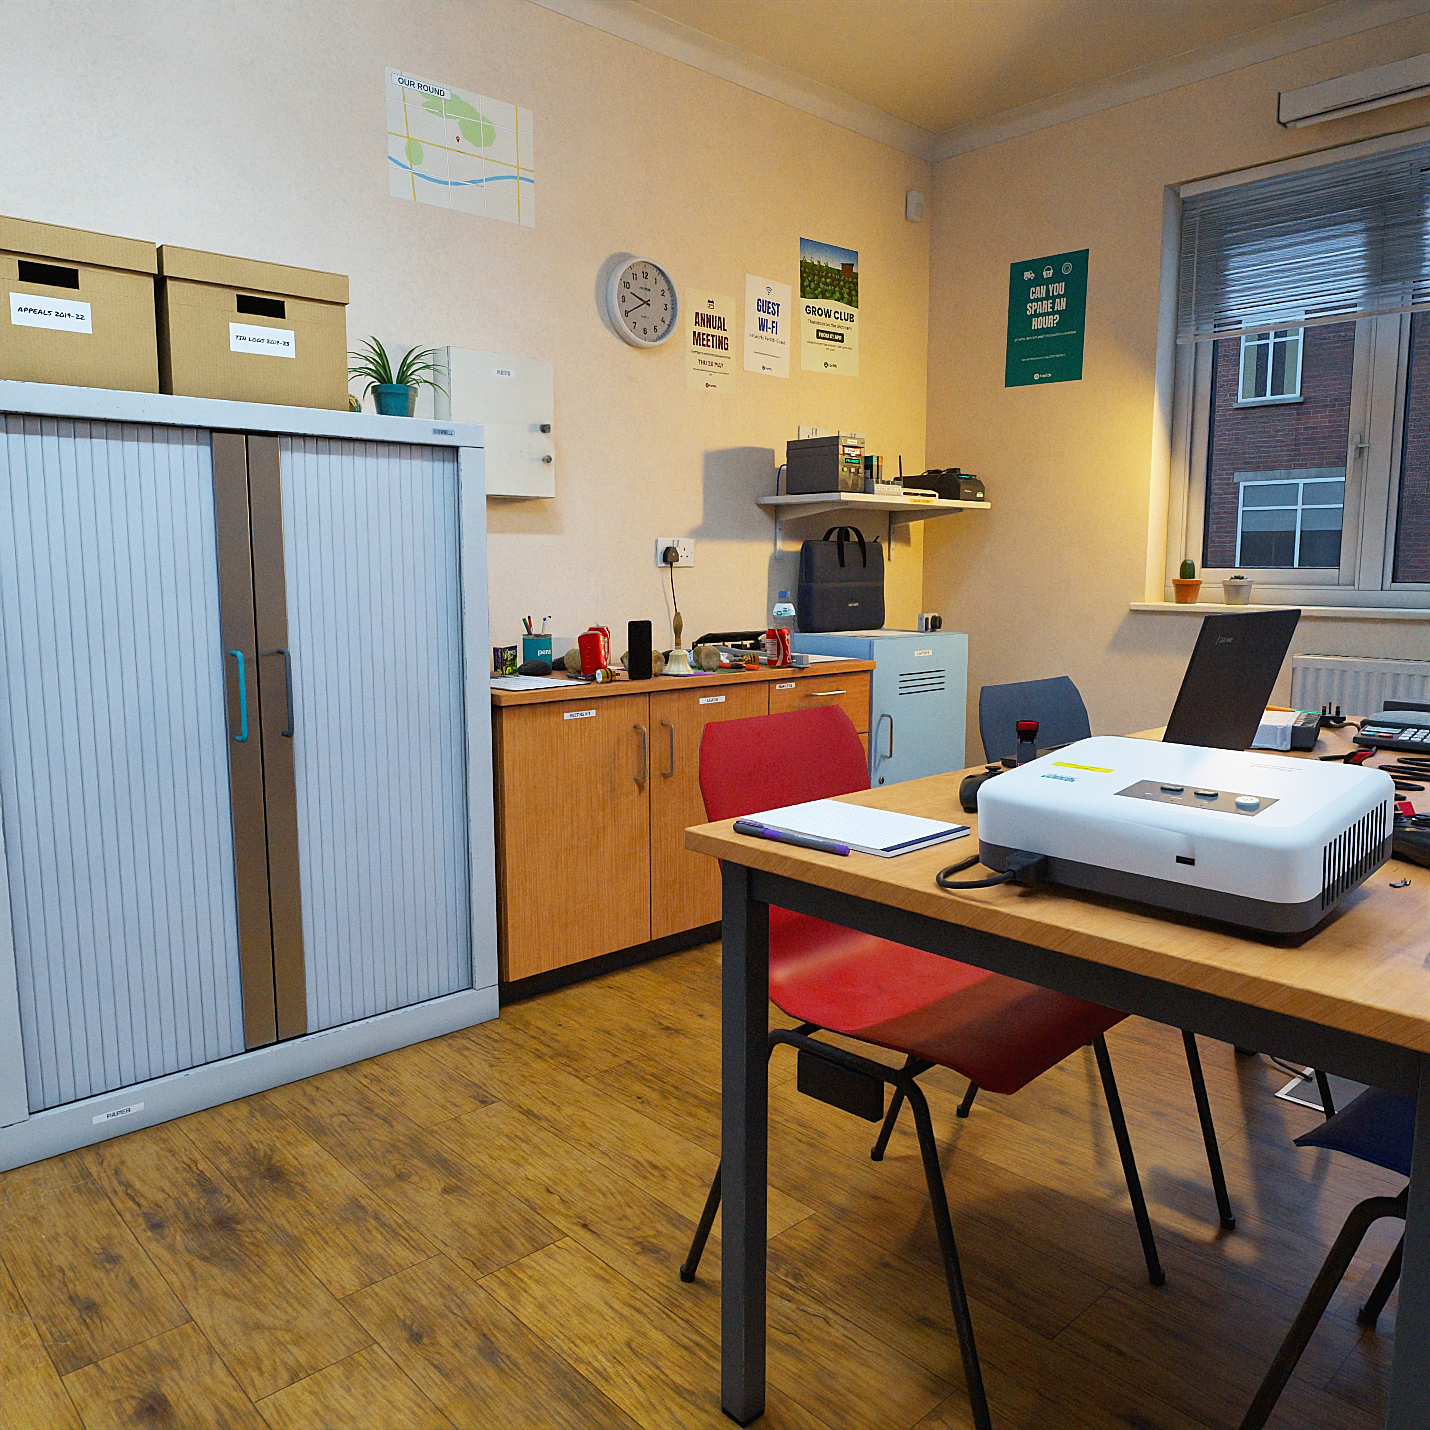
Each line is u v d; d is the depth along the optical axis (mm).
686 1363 1446
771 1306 1559
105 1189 1843
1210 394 3585
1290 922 860
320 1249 1686
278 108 2504
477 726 2446
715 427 3490
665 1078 2257
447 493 2367
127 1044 2031
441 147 2779
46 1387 1393
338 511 2208
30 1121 1913
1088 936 910
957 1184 1868
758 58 3378
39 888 1909
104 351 1912
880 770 3483
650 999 2668
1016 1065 1338
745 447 3586
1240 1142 2000
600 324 3158
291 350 2127
